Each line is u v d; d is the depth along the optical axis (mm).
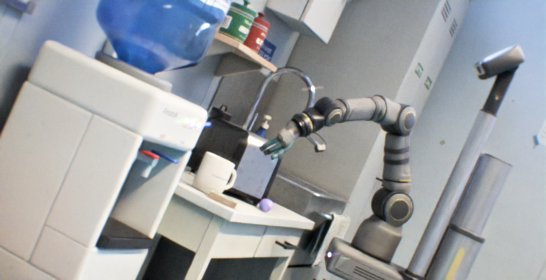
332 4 3432
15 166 2032
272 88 3681
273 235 2726
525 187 4193
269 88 3650
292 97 3703
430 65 3947
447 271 2732
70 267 1976
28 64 2137
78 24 2255
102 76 1997
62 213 1993
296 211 3083
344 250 2669
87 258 1975
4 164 2040
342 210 3584
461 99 4303
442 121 4317
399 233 2825
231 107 3372
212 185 2368
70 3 2186
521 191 4196
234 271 3119
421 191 4312
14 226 2020
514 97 4242
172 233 2311
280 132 2465
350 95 3643
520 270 4166
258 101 3432
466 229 2741
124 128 1977
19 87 2143
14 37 2045
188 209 2306
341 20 3680
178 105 2066
